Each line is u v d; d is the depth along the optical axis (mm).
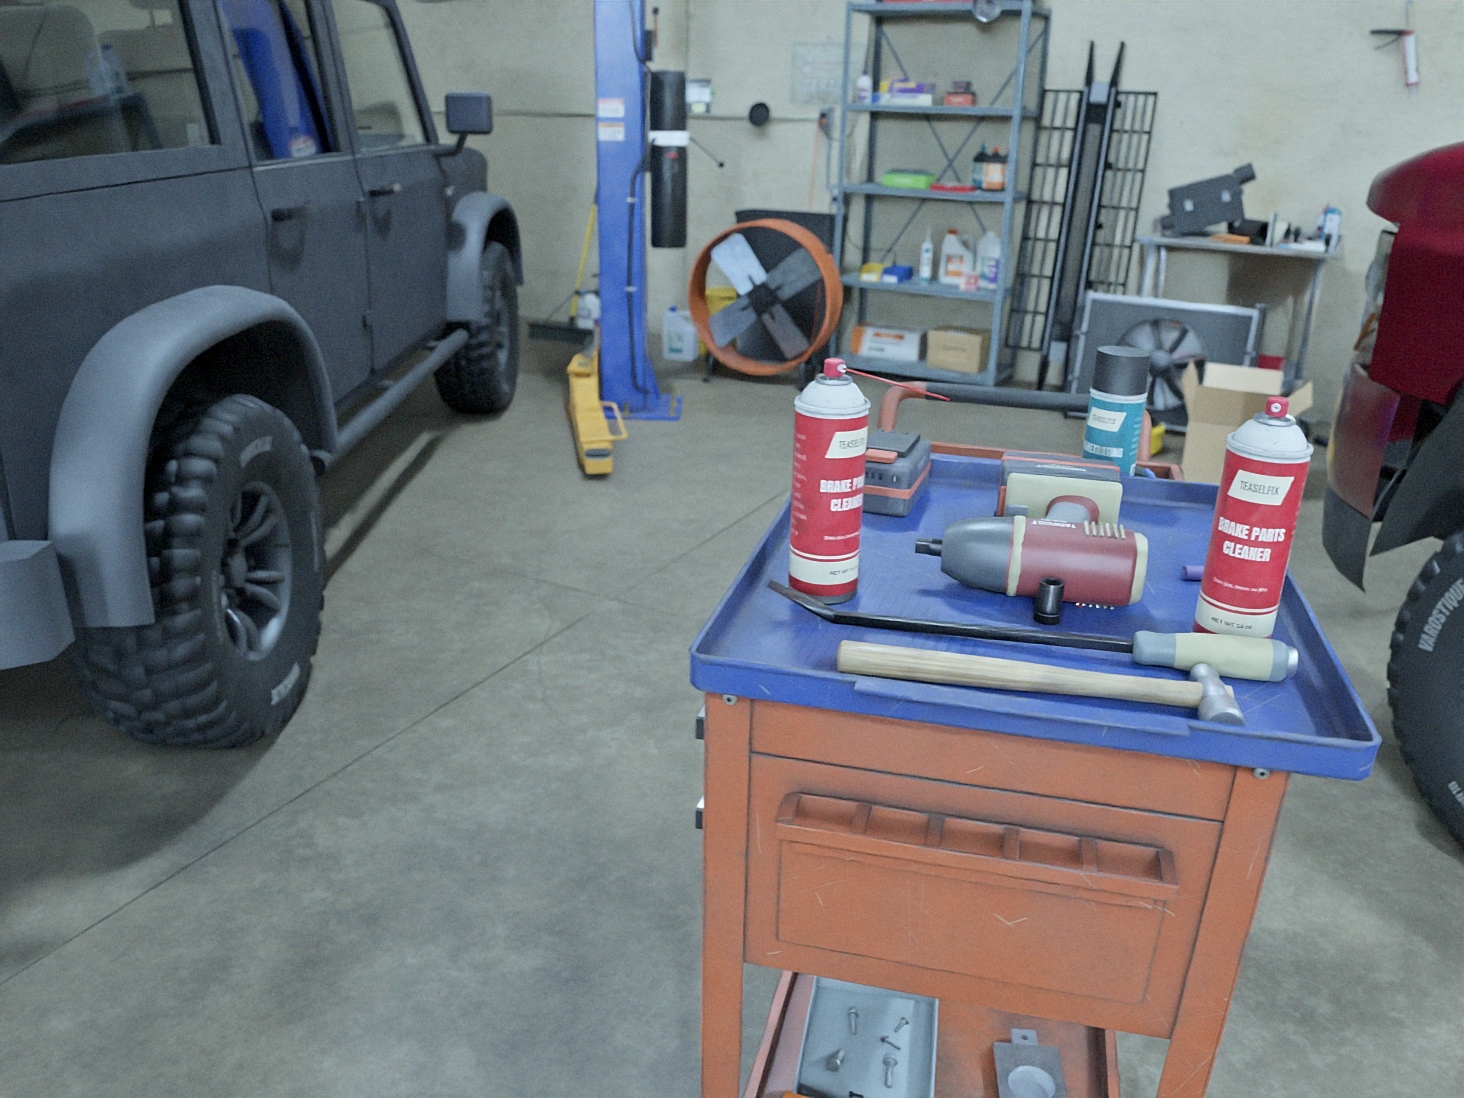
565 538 3823
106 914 1993
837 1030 1481
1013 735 867
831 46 6161
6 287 1702
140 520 1911
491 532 3861
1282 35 5127
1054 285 5708
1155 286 5656
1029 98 5770
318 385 2835
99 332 1982
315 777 2435
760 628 983
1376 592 3533
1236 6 5179
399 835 2251
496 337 5378
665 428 5152
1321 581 3610
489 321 4905
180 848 2184
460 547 3725
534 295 7712
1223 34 5245
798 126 6420
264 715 2466
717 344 6057
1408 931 2022
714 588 3454
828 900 965
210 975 1863
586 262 7420
